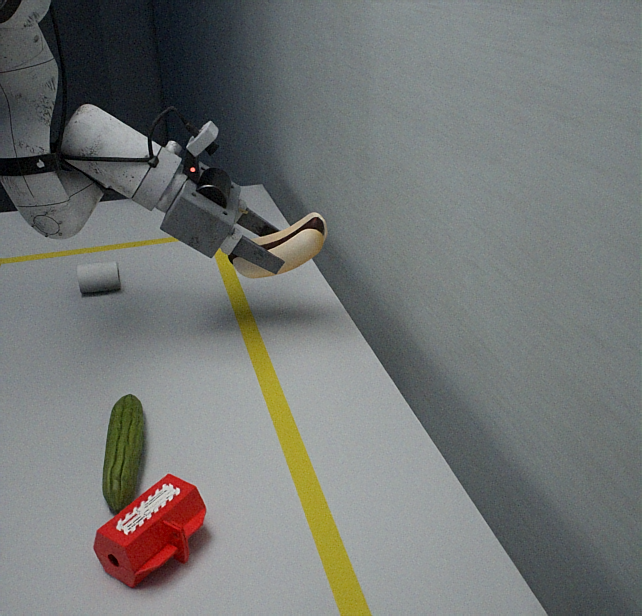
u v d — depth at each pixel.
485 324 0.752
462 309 0.800
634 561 0.567
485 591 0.613
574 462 0.629
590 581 0.632
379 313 1.077
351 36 1.017
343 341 0.982
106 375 0.923
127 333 1.016
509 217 0.674
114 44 4.228
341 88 1.094
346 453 0.776
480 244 0.737
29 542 0.675
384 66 0.915
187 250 1.269
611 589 0.603
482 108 0.692
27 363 0.953
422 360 0.938
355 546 0.661
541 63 0.589
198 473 0.754
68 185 0.891
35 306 1.095
